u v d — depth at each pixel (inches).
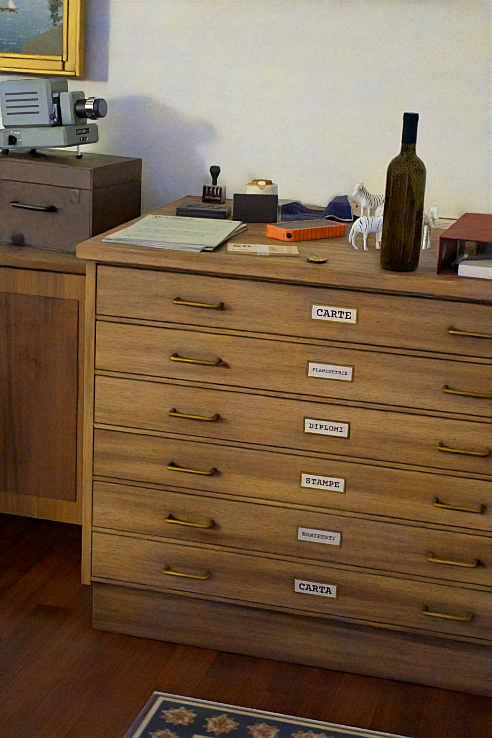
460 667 107.44
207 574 109.11
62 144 120.55
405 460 102.87
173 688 106.52
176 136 130.99
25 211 122.13
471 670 107.26
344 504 105.11
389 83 124.36
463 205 125.44
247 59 127.25
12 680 106.53
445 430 101.43
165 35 128.72
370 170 126.88
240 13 126.31
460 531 103.26
